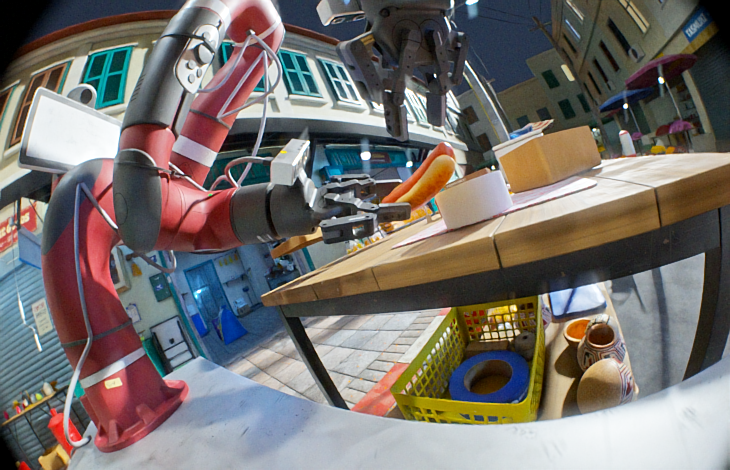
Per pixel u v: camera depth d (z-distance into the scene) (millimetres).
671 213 69
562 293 884
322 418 140
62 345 92
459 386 628
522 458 60
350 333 2240
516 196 377
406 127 197
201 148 315
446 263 208
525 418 324
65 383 741
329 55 5423
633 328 598
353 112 5533
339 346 2029
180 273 6005
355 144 5175
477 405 375
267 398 187
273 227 285
